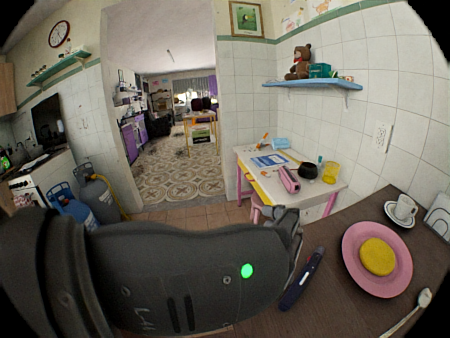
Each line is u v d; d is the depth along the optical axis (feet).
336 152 2.270
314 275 0.649
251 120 4.083
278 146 3.667
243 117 4.009
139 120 11.556
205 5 4.014
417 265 0.329
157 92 18.585
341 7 1.021
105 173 3.919
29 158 2.586
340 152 2.169
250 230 0.183
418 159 0.789
